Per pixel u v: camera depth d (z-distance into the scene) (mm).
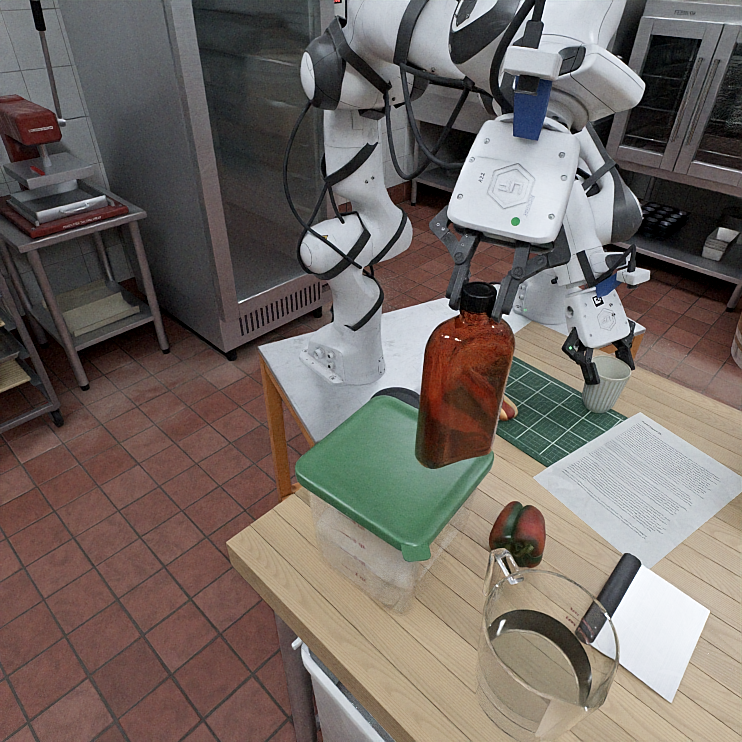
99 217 2141
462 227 530
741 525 834
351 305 1174
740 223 3268
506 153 481
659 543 805
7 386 2035
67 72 2327
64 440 2197
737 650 683
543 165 472
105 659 1528
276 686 1480
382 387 1284
